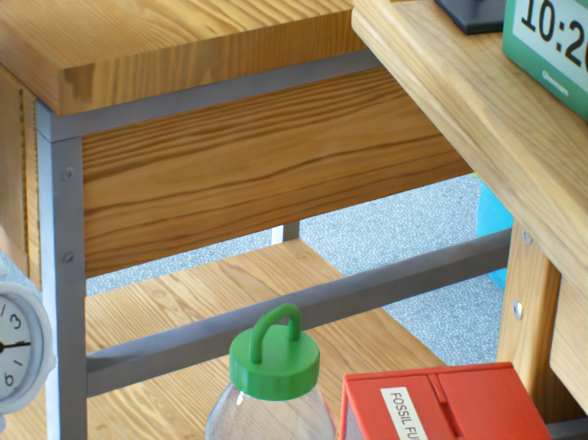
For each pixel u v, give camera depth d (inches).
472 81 36.91
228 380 65.33
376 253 110.15
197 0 46.27
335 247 110.56
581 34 34.80
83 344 47.23
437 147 52.59
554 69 36.05
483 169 34.02
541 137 34.75
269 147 48.92
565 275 31.07
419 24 39.44
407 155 52.05
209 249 109.61
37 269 46.58
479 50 38.33
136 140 46.25
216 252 109.33
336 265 108.64
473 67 37.53
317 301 51.54
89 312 68.93
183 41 43.92
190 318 68.89
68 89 42.56
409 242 111.54
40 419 62.66
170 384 64.92
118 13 45.26
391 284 52.81
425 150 52.37
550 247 31.52
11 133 45.55
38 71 43.21
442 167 53.11
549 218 31.41
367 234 112.18
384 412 40.63
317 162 50.18
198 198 48.35
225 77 45.05
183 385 64.91
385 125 50.99
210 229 49.12
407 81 37.39
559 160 33.92
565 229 30.83
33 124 44.30
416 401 41.07
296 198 50.38
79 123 43.80
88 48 43.27
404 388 41.49
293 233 74.56
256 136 48.47
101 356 48.53
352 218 113.91
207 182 48.27
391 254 110.12
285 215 50.45
